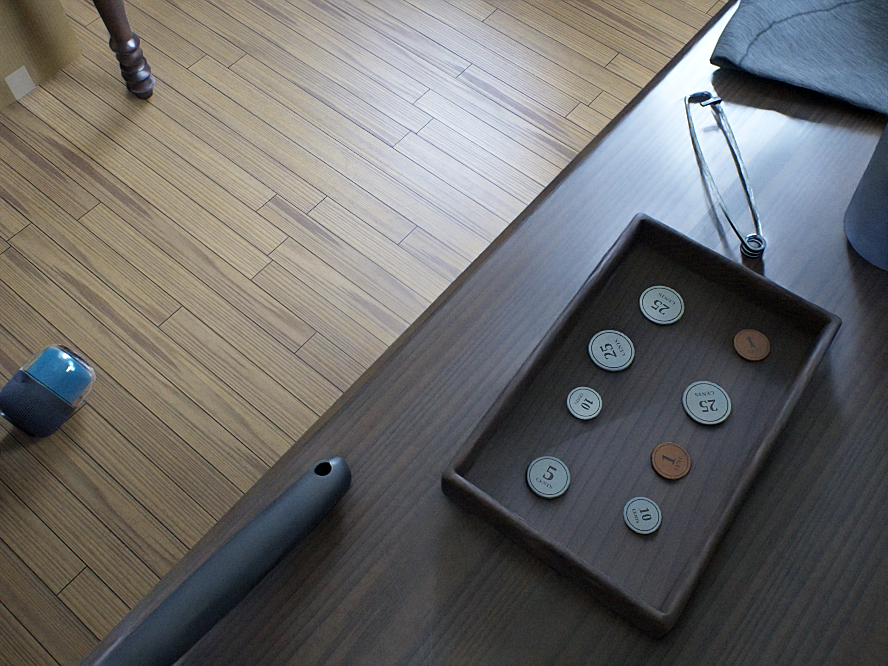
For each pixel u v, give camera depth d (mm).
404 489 414
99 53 1826
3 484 1349
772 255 485
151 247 1577
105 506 1333
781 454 425
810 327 451
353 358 1467
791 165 518
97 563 1289
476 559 398
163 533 1313
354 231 1600
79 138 1707
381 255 1573
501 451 420
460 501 405
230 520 411
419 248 1582
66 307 1512
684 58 565
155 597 393
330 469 406
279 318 1505
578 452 420
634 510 405
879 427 433
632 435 425
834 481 418
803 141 528
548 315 464
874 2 568
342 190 1648
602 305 463
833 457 425
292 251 1576
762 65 545
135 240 1585
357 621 383
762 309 462
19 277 1542
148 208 1622
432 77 1800
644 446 422
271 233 1596
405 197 1641
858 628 384
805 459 424
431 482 416
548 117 1747
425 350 452
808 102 544
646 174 514
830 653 379
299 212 1621
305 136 1715
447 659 376
